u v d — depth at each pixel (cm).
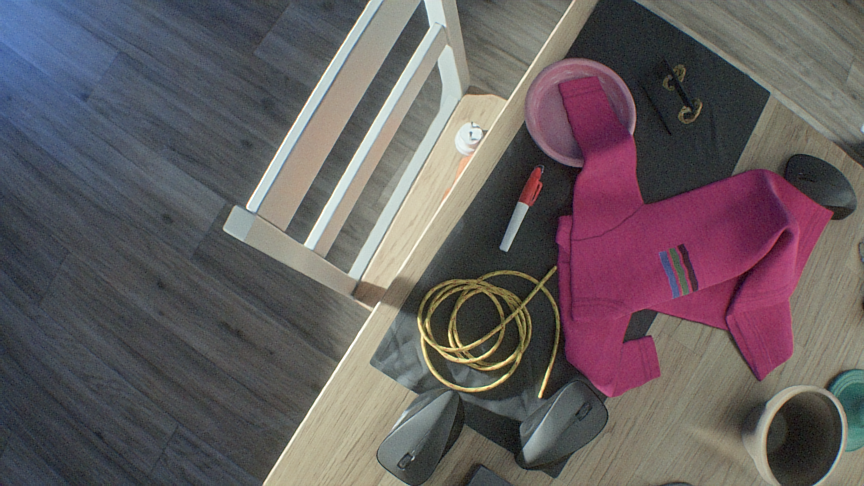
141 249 149.0
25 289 148.4
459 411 69.1
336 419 71.2
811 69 151.8
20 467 143.2
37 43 156.2
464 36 153.6
